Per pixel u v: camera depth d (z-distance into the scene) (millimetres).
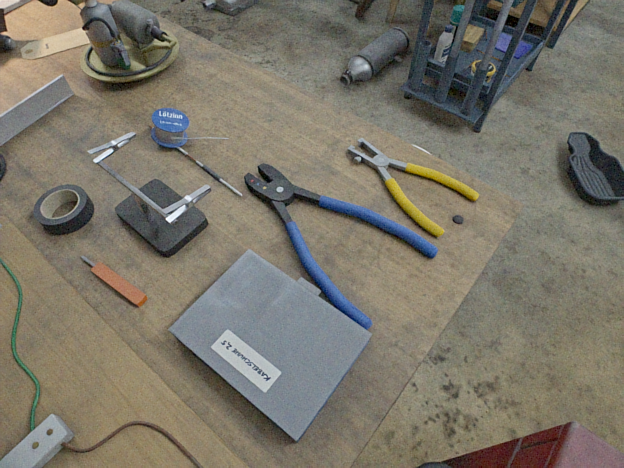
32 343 336
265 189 439
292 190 438
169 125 469
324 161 481
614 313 1331
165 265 400
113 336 340
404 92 1994
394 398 330
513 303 1353
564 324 1310
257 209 440
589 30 2351
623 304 1350
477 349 1264
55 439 284
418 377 1215
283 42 2247
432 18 2405
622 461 215
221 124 518
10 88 564
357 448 309
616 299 1360
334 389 326
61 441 286
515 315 1328
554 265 1437
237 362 322
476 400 1177
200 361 346
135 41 574
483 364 1237
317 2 2508
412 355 350
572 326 1306
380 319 369
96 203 444
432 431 1130
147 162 480
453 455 1095
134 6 543
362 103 1944
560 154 1755
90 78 575
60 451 290
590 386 1198
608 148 1779
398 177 467
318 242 416
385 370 342
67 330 343
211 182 462
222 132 510
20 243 393
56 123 520
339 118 525
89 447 292
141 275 394
